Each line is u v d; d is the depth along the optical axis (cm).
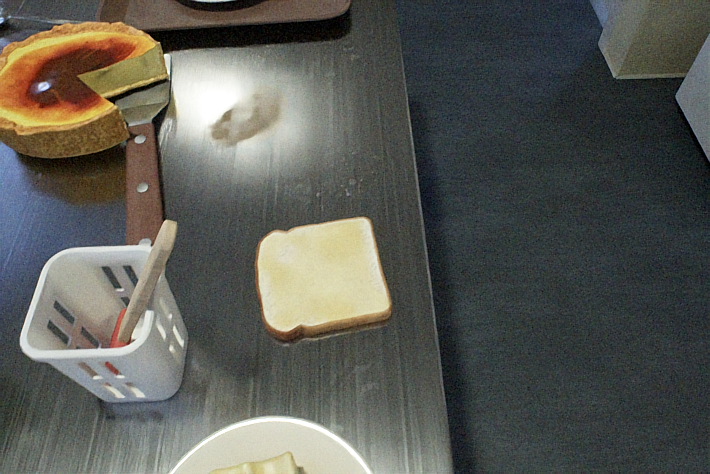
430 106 196.5
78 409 45.1
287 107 65.3
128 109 65.0
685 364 140.7
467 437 131.3
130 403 45.4
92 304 45.0
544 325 147.5
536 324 147.7
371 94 66.3
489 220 167.6
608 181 175.6
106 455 43.0
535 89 200.8
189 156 61.0
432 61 210.7
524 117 192.6
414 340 48.2
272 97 66.2
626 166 179.1
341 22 74.6
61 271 41.1
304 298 49.3
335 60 70.1
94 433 44.0
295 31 73.7
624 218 167.2
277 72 68.9
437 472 42.0
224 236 54.8
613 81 202.7
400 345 47.9
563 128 189.3
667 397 135.9
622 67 200.1
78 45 65.6
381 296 49.2
